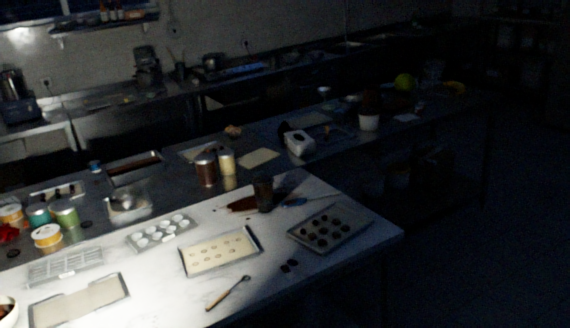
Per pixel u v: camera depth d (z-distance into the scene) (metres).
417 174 3.443
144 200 2.123
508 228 3.146
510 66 5.456
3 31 3.609
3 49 3.652
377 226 1.745
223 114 4.866
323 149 2.472
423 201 3.201
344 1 5.115
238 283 1.506
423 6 5.833
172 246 1.758
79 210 2.104
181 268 1.625
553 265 2.754
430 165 3.318
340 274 1.590
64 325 1.407
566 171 3.787
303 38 5.070
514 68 5.369
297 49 4.748
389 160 4.313
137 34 4.152
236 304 1.428
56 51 3.857
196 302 1.455
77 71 3.995
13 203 2.213
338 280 2.825
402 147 2.805
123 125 3.703
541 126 4.693
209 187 2.187
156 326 1.375
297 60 4.468
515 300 2.527
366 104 2.848
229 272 1.576
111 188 2.285
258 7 4.673
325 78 4.569
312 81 4.499
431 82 3.007
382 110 2.955
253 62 4.356
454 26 5.418
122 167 2.436
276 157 2.436
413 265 2.888
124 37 4.103
